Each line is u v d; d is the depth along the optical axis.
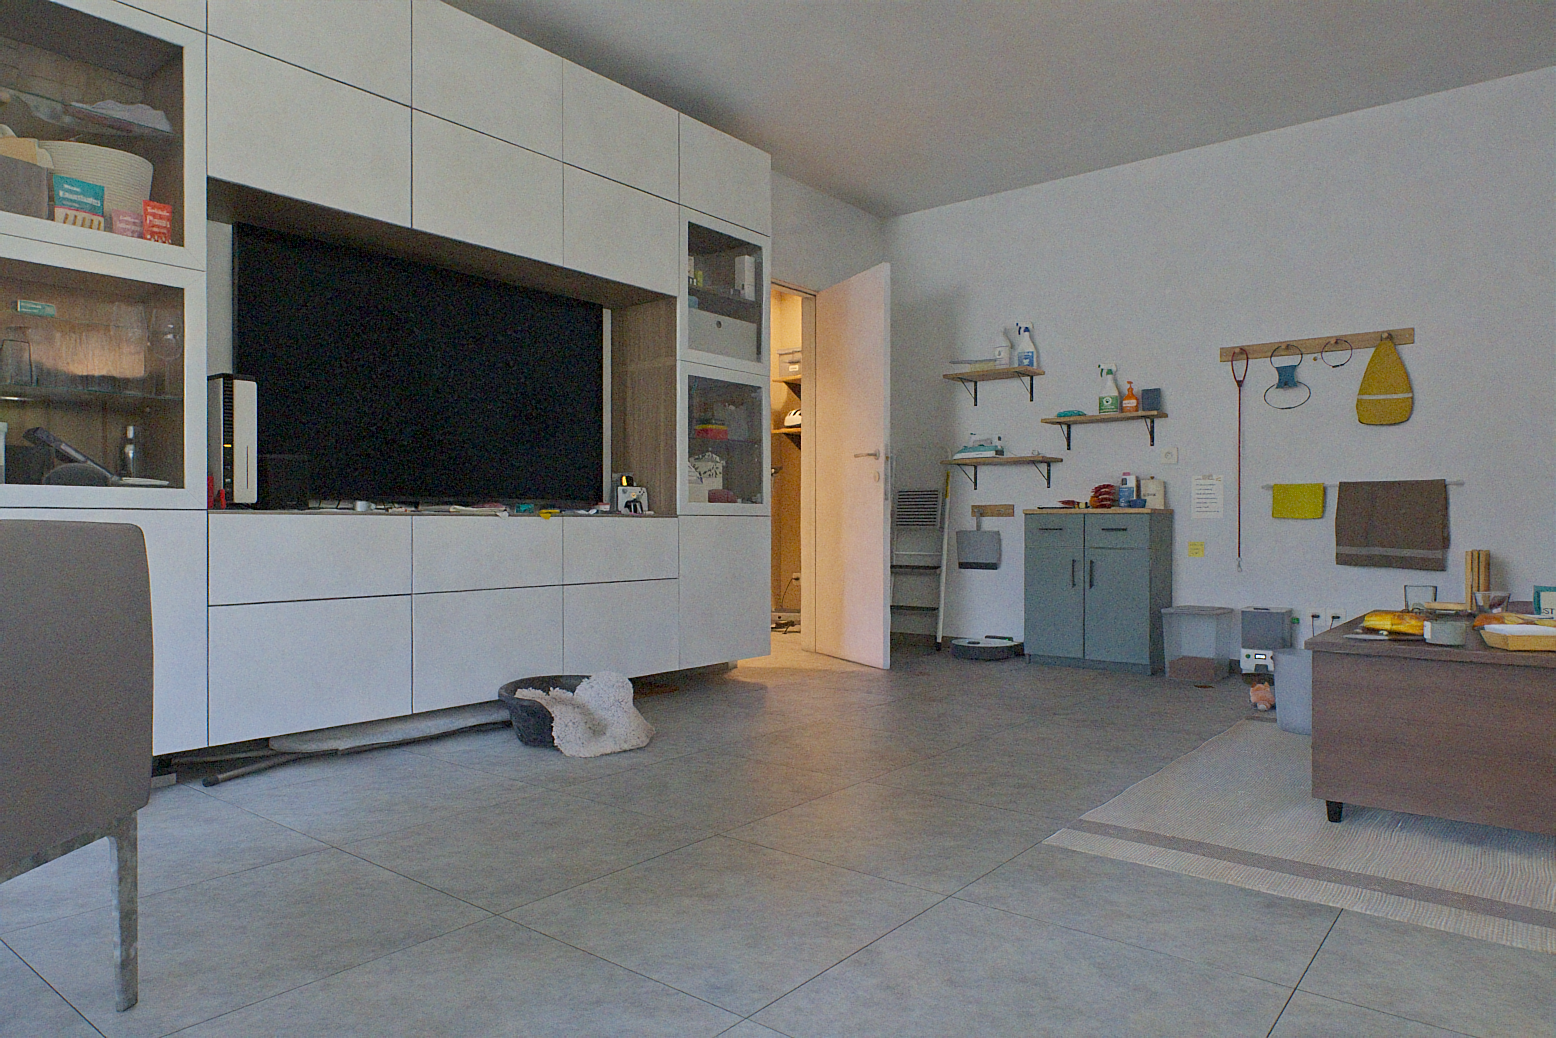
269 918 1.798
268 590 2.771
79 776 1.336
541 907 1.851
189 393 2.610
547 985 1.537
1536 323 4.036
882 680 4.549
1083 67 4.015
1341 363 4.477
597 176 3.703
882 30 3.715
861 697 4.100
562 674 3.583
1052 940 1.705
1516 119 4.075
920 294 5.856
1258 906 1.857
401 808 2.494
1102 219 5.166
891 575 5.891
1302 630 4.580
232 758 2.985
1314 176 4.543
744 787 2.696
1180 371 4.920
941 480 5.771
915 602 5.884
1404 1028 1.408
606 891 1.932
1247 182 4.723
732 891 1.932
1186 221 4.900
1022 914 1.818
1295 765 2.923
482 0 3.505
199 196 2.627
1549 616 2.449
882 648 4.856
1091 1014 1.448
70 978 1.560
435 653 3.181
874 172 5.214
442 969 1.592
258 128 2.745
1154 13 3.590
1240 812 2.445
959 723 3.566
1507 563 4.098
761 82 4.153
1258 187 4.692
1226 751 3.103
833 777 2.803
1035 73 4.068
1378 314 4.385
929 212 5.816
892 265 5.978
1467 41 3.797
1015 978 1.562
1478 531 4.160
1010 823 2.373
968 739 3.300
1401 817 2.404
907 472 5.916
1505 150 4.098
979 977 1.566
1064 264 5.297
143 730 1.466
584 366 4.006
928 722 3.583
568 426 3.943
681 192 4.054
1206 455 4.844
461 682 3.256
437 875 2.018
